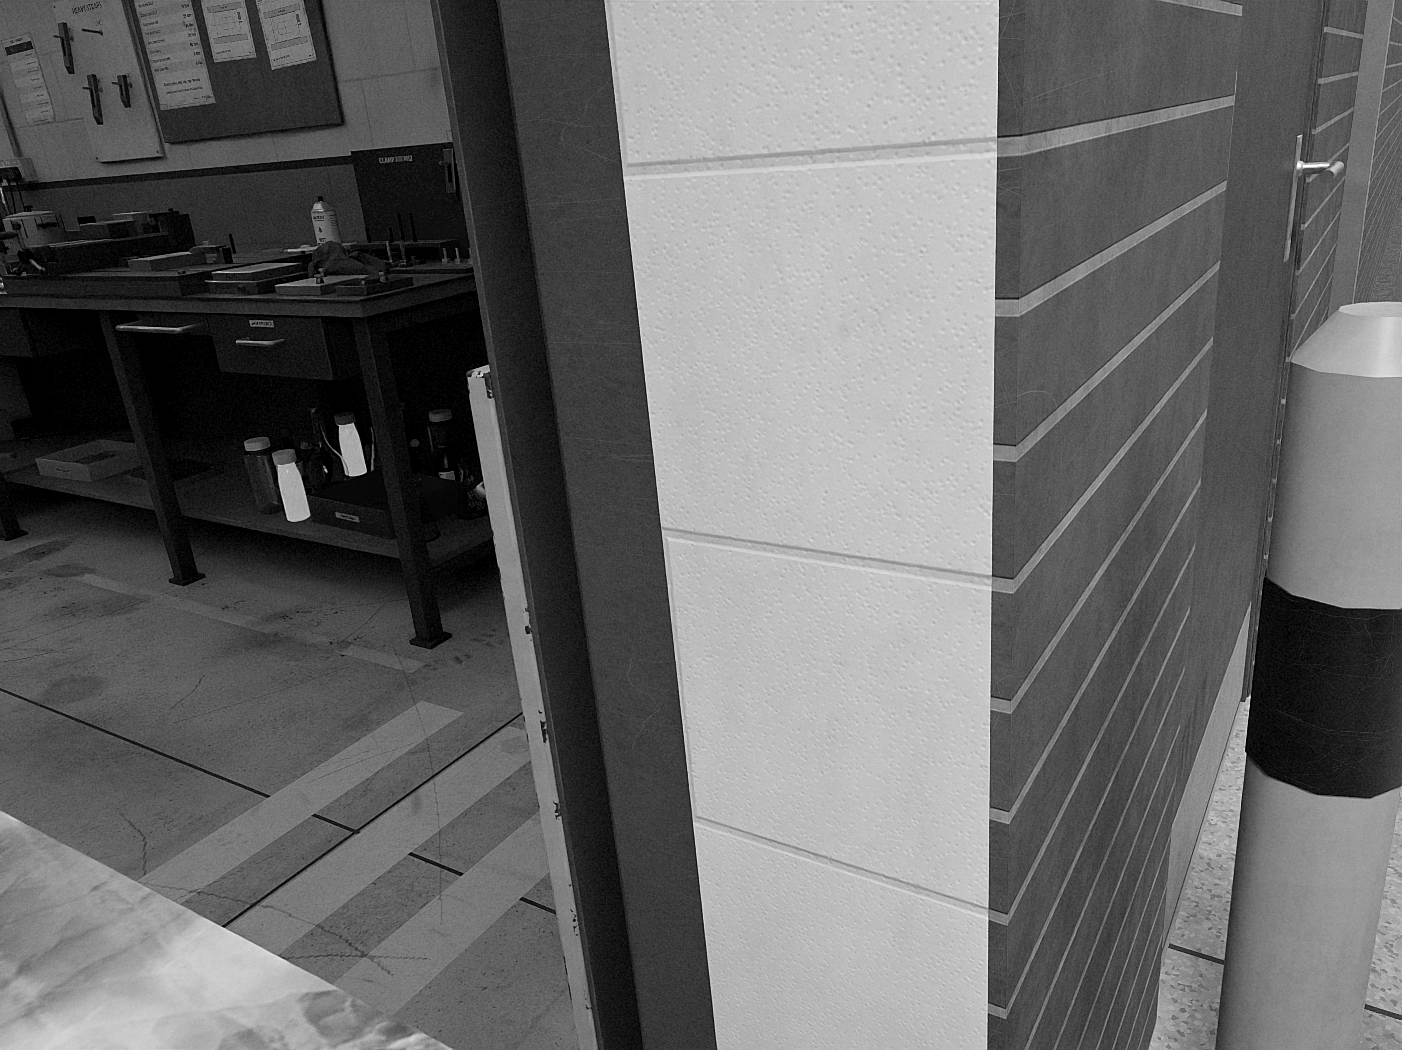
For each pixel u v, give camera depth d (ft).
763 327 1.980
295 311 7.963
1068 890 2.641
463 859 6.040
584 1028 3.125
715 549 2.226
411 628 9.024
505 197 2.360
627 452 2.280
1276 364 6.044
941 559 1.948
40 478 12.007
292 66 10.416
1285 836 2.835
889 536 1.990
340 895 5.837
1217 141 3.120
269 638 9.082
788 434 2.031
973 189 1.689
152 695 8.277
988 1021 2.274
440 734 7.349
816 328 1.922
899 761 2.160
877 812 2.238
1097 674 2.617
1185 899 5.264
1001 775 2.041
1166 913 4.815
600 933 3.034
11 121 13.438
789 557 2.130
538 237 2.207
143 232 10.120
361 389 11.631
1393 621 2.523
